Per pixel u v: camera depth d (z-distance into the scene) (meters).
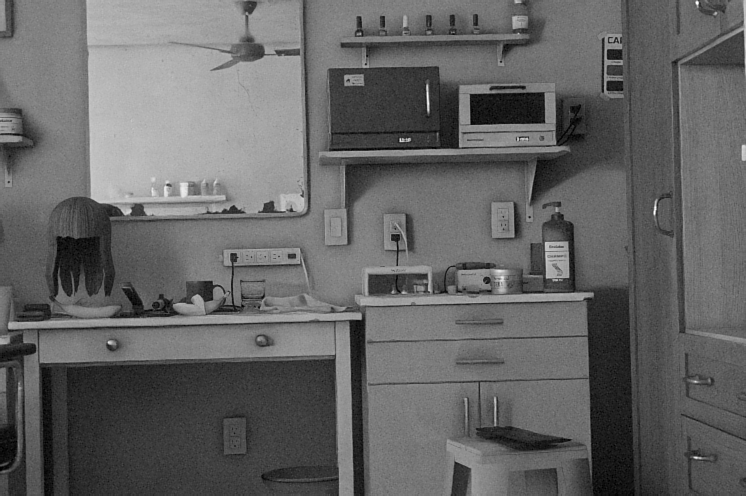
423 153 4.051
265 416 4.319
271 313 3.868
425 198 4.350
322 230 4.334
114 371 4.299
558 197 4.369
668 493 3.417
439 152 4.053
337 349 3.861
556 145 4.371
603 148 4.378
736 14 2.758
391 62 4.351
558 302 3.856
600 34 4.380
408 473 3.830
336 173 4.339
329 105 4.021
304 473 4.196
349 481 3.858
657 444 3.515
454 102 4.215
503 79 4.366
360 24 4.295
